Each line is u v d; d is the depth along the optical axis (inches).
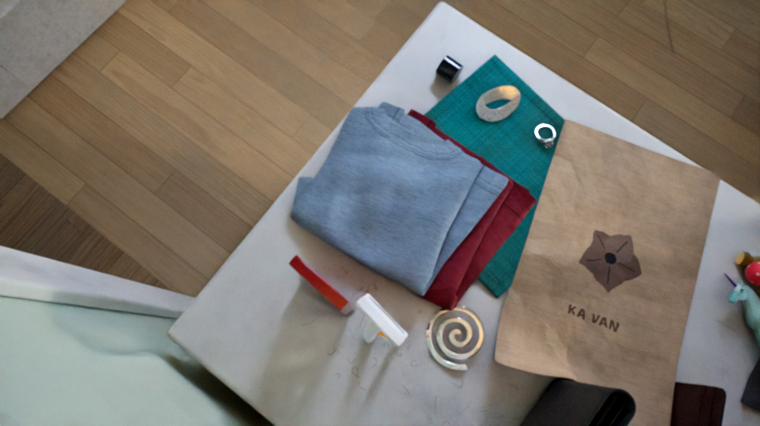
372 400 19.09
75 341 15.58
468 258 19.56
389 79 22.15
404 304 19.92
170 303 27.16
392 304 19.91
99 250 52.17
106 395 13.74
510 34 58.16
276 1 59.01
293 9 58.78
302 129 55.35
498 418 18.91
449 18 22.86
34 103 55.90
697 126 55.65
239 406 21.38
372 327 15.73
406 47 22.52
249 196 53.57
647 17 58.74
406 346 19.55
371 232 19.90
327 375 19.29
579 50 57.73
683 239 20.51
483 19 58.59
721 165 54.62
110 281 22.42
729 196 21.00
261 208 53.28
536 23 58.50
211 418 17.75
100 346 16.62
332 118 55.67
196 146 54.84
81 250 52.16
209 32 58.03
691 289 20.01
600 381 19.07
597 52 57.68
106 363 15.70
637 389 18.98
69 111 55.70
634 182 20.97
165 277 51.56
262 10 58.73
